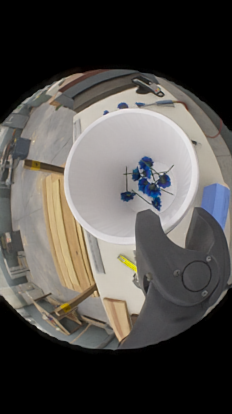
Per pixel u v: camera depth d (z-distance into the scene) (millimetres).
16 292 2218
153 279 68
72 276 1205
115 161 390
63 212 1205
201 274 54
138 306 454
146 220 117
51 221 1353
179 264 66
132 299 470
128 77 405
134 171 437
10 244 2575
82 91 604
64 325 1621
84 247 1119
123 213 384
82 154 281
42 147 2335
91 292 935
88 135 250
